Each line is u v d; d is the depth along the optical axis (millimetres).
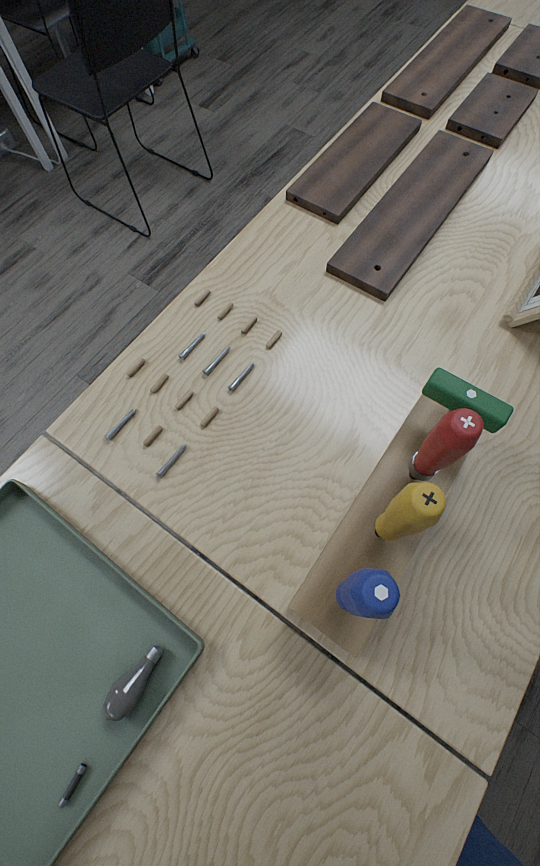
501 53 786
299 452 478
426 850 340
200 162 1984
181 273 1714
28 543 440
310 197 619
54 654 398
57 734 373
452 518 445
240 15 2503
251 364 519
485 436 481
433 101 705
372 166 644
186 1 2580
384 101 730
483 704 379
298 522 447
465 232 608
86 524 450
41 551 437
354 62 2287
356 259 570
